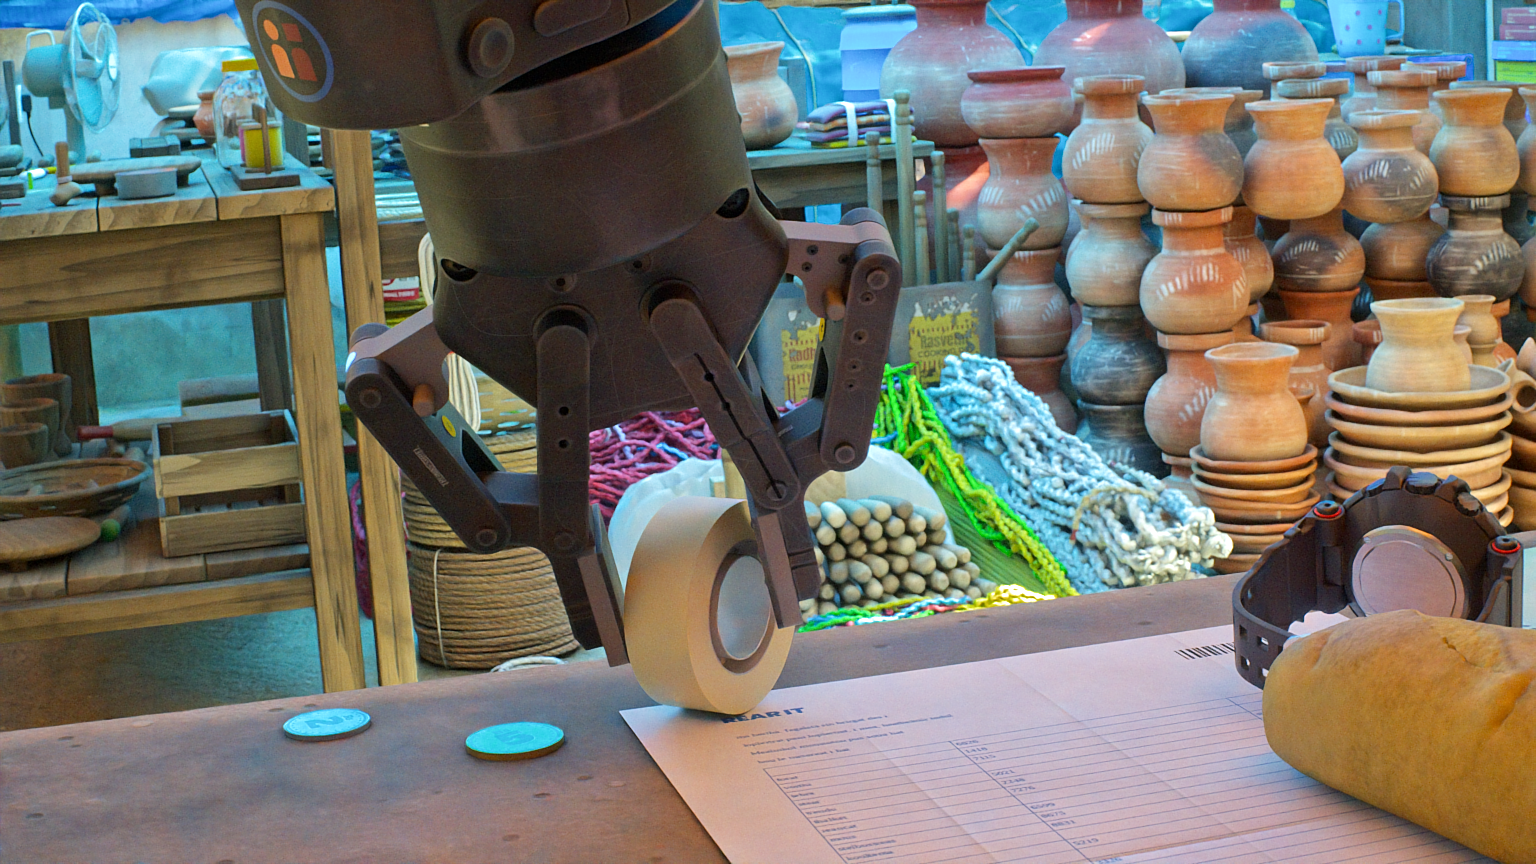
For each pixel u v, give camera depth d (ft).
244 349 21.508
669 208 1.624
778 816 1.701
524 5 1.496
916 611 11.608
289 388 14.559
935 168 15.337
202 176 11.797
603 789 1.792
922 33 16.373
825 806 1.716
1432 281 14.022
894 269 1.746
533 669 2.130
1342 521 1.959
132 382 21.272
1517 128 14.437
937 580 12.369
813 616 11.627
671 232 1.633
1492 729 1.474
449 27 1.455
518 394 1.777
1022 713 1.905
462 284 1.717
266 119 10.608
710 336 1.731
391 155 15.665
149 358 21.280
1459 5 24.232
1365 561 1.941
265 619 13.226
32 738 1.995
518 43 1.503
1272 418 12.487
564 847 1.671
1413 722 1.537
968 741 1.844
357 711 2.011
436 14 1.442
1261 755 1.762
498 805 1.768
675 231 1.635
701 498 1.950
